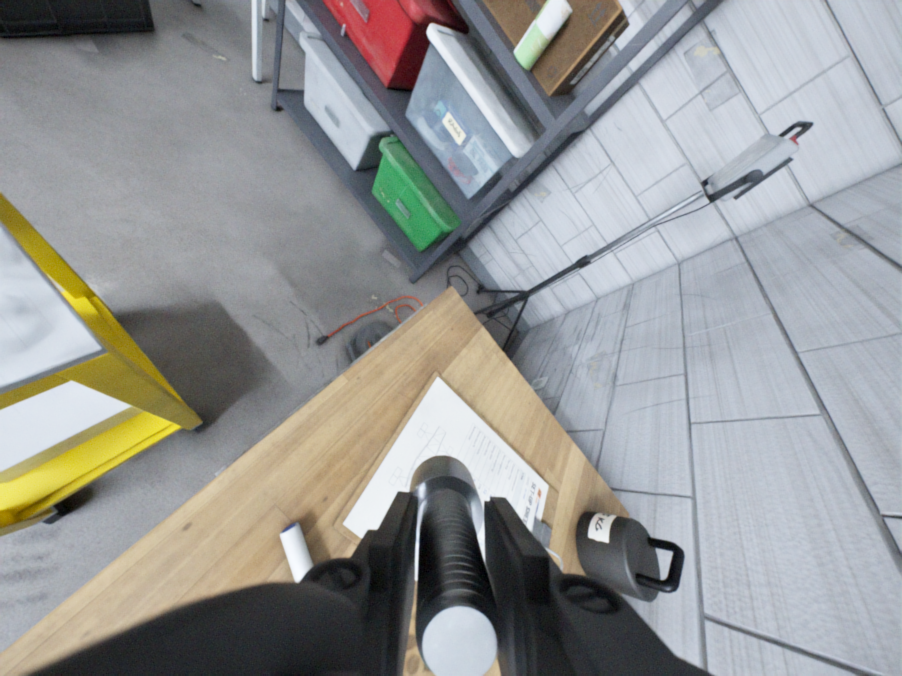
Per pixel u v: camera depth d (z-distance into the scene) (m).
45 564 0.675
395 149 1.375
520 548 0.055
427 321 0.444
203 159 1.230
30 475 0.581
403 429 0.353
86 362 0.267
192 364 0.962
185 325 0.989
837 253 0.769
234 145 1.337
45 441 0.546
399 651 0.053
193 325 1.002
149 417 0.707
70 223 0.913
